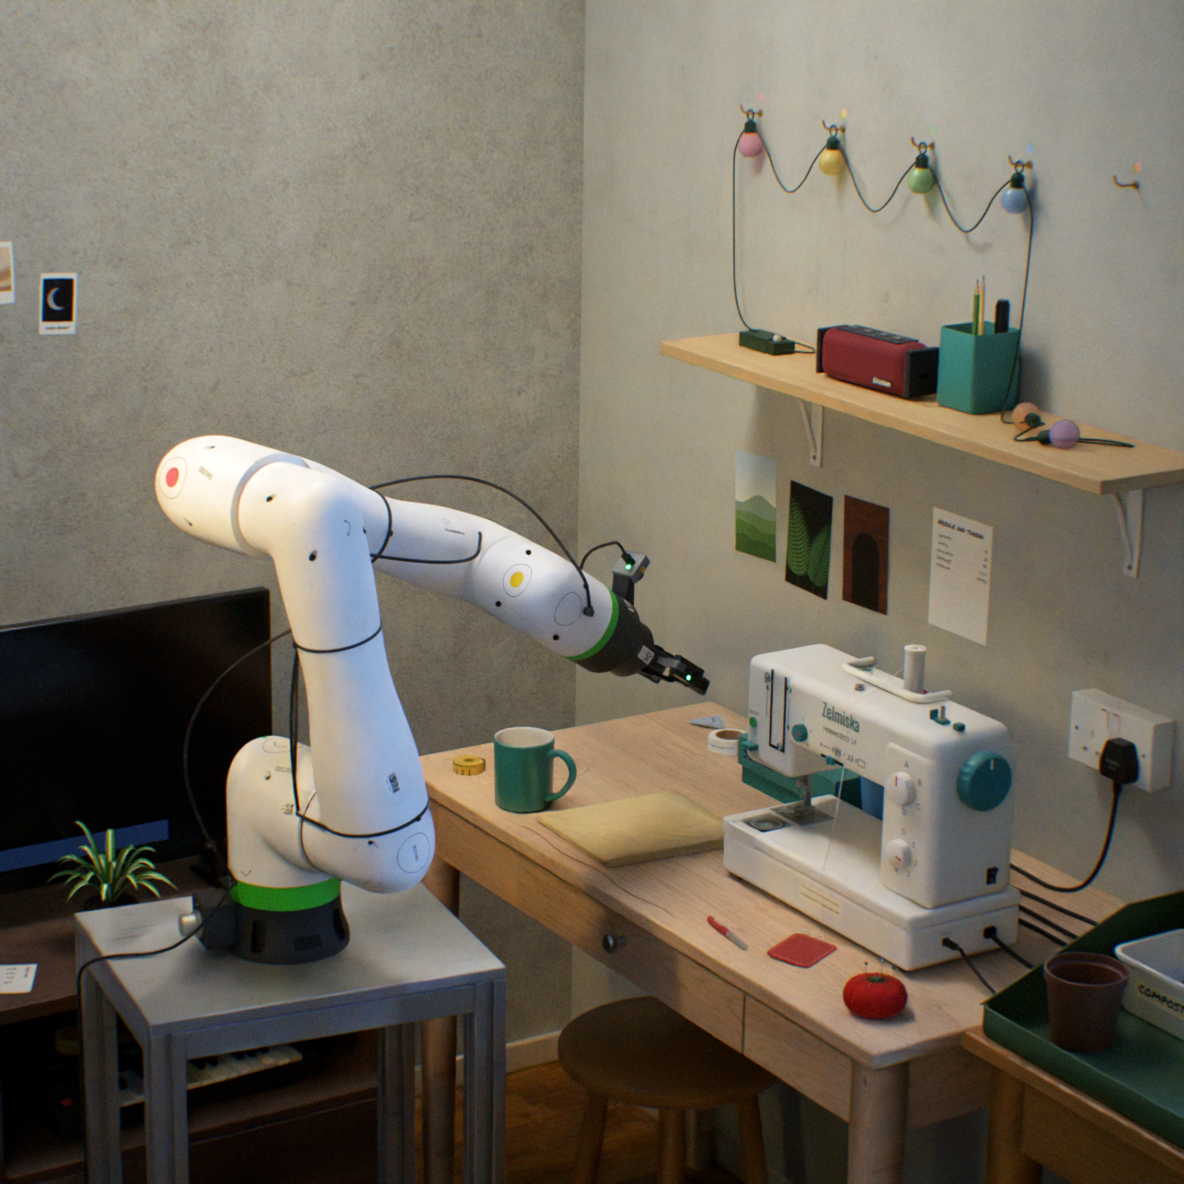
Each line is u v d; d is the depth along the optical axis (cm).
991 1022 318.8
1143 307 344.3
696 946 346.2
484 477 450.0
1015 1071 315.1
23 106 395.6
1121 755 350.3
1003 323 358.4
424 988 345.2
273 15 411.7
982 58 362.6
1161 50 335.7
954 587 382.3
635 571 364.2
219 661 409.2
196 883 420.9
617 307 442.7
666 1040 388.5
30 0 392.3
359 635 322.0
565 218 445.9
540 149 440.5
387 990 343.2
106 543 418.7
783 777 391.2
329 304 428.1
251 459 322.5
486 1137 354.4
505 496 453.0
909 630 392.0
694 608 436.3
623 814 385.3
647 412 439.7
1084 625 361.4
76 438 412.1
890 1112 325.3
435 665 454.0
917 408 362.6
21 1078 404.8
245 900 348.8
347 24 418.2
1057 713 368.2
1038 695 370.9
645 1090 374.5
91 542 417.5
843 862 351.3
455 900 410.7
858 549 398.9
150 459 419.1
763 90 402.8
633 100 430.8
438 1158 421.4
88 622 396.9
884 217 383.9
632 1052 384.8
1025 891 362.3
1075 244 352.9
